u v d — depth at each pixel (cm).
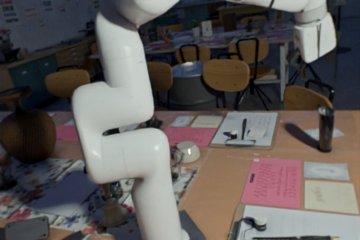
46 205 98.4
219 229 78.2
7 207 101.8
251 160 105.5
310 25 75.8
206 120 142.1
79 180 109.4
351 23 720.7
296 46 81.6
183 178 101.5
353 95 333.7
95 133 58.2
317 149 105.5
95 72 589.2
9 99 115.0
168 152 61.3
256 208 82.4
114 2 57.3
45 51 492.8
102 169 58.0
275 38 297.3
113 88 55.9
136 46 55.7
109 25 55.5
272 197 86.1
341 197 81.8
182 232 76.2
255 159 105.4
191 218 81.9
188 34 418.3
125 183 104.2
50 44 549.9
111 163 58.0
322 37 79.0
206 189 94.4
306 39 77.7
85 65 585.5
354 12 795.6
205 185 96.4
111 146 58.6
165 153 59.9
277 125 126.1
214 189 93.8
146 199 62.2
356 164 94.3
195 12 883.8
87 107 55.3
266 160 103.8
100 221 88.0
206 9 868.5
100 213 91.4
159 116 156.4
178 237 69.7
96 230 84.7
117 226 84.9
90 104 55.3
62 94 261.4
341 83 372.4
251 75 308.1
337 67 432.1
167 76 225.9
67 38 588.7
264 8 600.7
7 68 411.8
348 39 577.3
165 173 61.7
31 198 104.6
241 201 86.6
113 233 82.6
